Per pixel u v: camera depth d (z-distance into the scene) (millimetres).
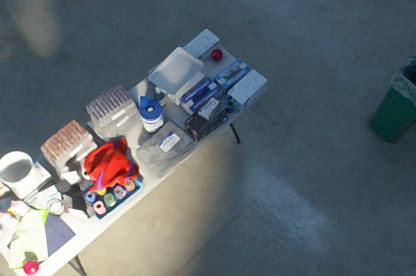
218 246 3266
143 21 4103
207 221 3342
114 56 3952
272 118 3685
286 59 3917
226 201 3402
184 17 4116
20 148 3603
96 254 3255
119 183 2596
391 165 3505
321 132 3627
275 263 3213
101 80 3853
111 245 3280
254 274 3184
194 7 4161
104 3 4191
